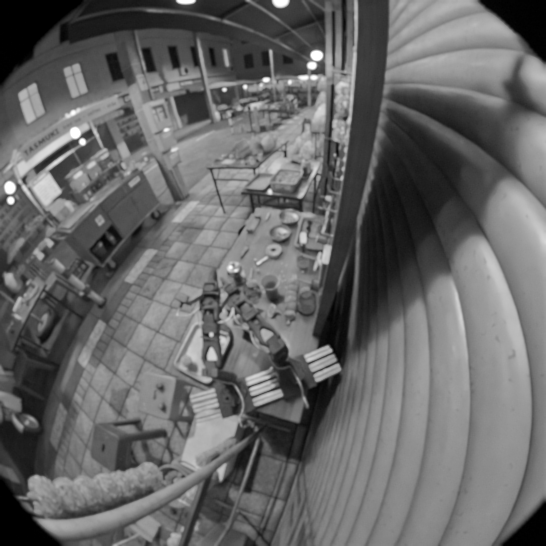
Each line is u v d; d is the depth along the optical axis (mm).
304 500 522
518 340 85
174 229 2592
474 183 147
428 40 138
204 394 660
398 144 438
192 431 964
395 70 386
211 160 4252
